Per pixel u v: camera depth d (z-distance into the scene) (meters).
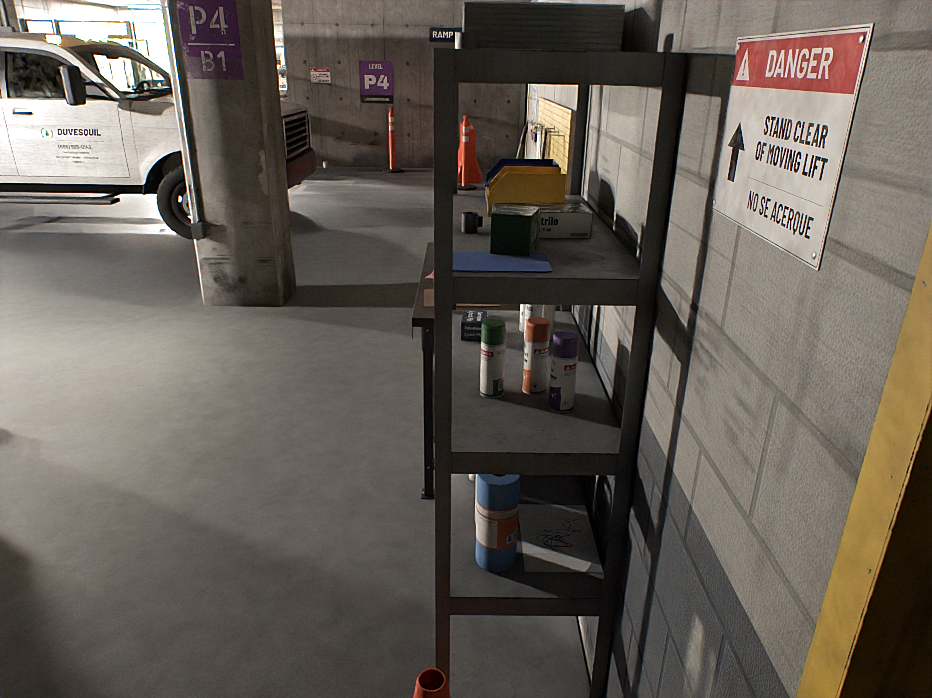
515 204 1.753
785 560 0.823
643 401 1.469
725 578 1.007
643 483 1.463
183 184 6.972
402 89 12.062
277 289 5.258
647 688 1.412
